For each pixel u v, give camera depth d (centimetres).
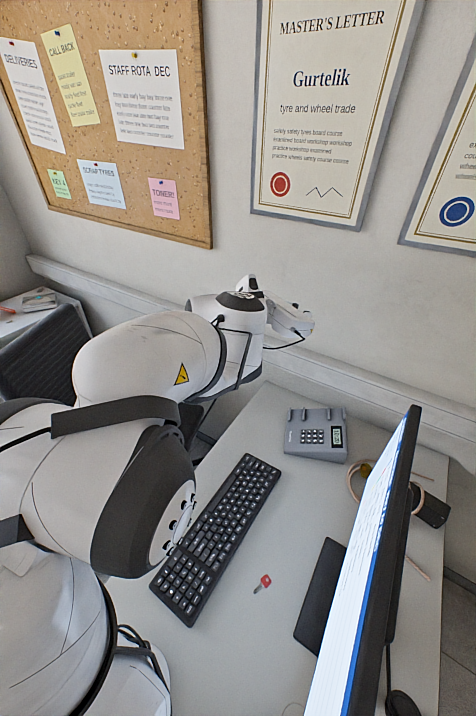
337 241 82.6
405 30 55.9
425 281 76.7
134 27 79.3
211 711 59.1
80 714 28.6
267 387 125.7
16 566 22.9
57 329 114.2
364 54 60.0
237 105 77.2
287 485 93.0
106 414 25.1
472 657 120.1
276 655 64.7
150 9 75.3
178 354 30.0
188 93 80.7
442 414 89.4
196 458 182.3
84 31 86.8
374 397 98.9
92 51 88.6
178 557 76.0
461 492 108.0
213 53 74.1
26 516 22.7
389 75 59.7
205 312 58.5
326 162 72.6
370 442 105.6
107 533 21.1
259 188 84.4
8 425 26.0
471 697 112.4
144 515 21.5
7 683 21.4
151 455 24.0
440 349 84.1
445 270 73.2
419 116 61.5
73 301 168.3
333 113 67.0
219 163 87.8
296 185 78.9
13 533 22.2
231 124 80.4
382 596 37.7
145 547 21.6
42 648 22.5
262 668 63.3
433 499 83.4
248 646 65.6
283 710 59.4
